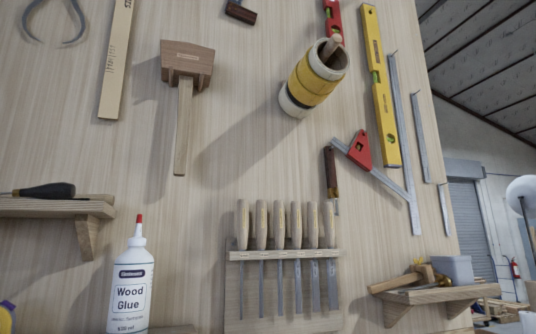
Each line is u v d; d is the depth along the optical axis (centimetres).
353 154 84.1
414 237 87.0
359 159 84.3
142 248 56.6
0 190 56.7
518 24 593.5
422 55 110.3
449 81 778.0
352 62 97.2
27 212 48.4
